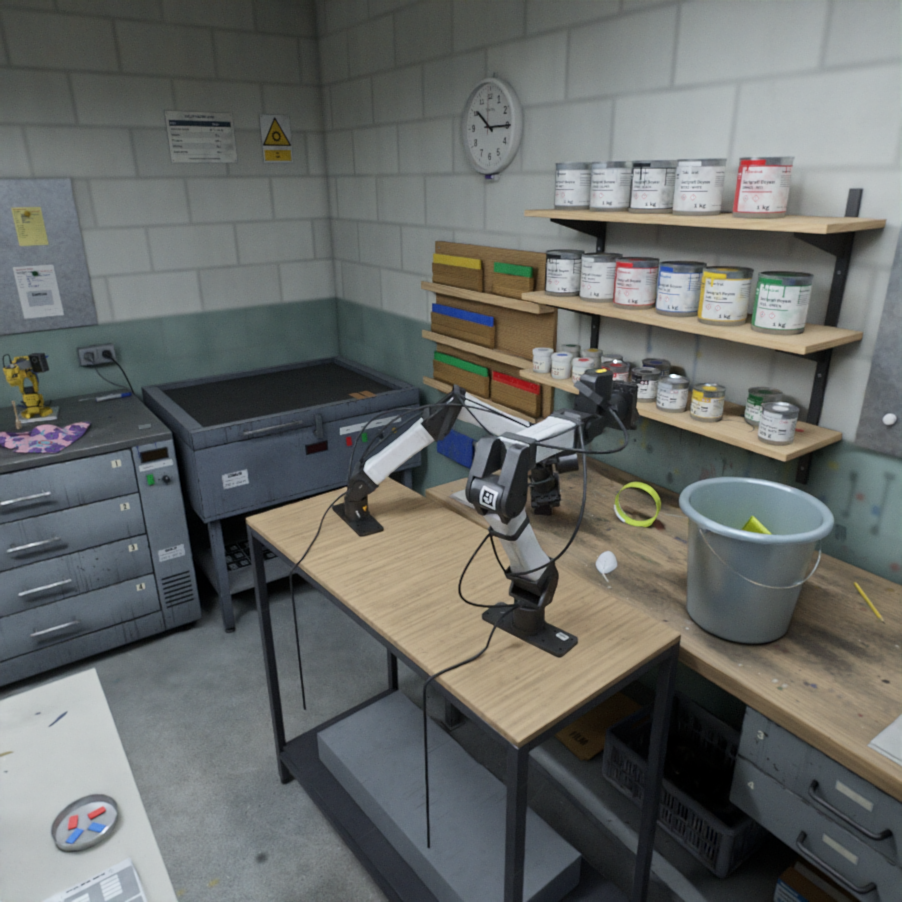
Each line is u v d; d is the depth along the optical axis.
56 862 1.018
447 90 2.615
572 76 2.119
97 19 2.816
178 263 3.260
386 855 1.837
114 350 3.165
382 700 2.234
